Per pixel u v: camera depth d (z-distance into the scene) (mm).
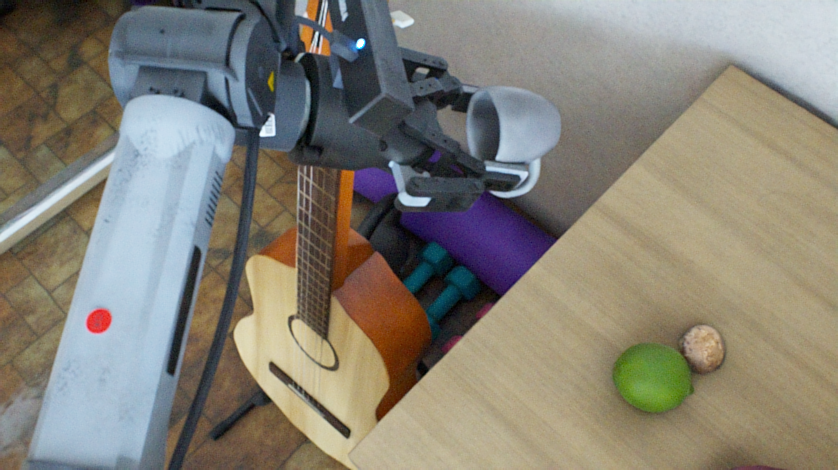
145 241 336
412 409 703
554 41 1147
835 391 707
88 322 322
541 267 773
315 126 459
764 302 752
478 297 1559
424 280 1535
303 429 1304
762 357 724
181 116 352
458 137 1588
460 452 683
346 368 1028
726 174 826
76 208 1675
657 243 785
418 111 522
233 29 370
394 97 407
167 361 327
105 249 335
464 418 699
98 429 305
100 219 343
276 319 1093
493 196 1620
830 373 715
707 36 926
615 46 1057
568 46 1131
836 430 689
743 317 744
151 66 364
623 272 769
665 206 807
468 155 518
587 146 1268
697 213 802
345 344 984
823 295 755
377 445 687
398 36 1486
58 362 319
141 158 352
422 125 503
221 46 362
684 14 930
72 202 1683
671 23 954
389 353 951
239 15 377
